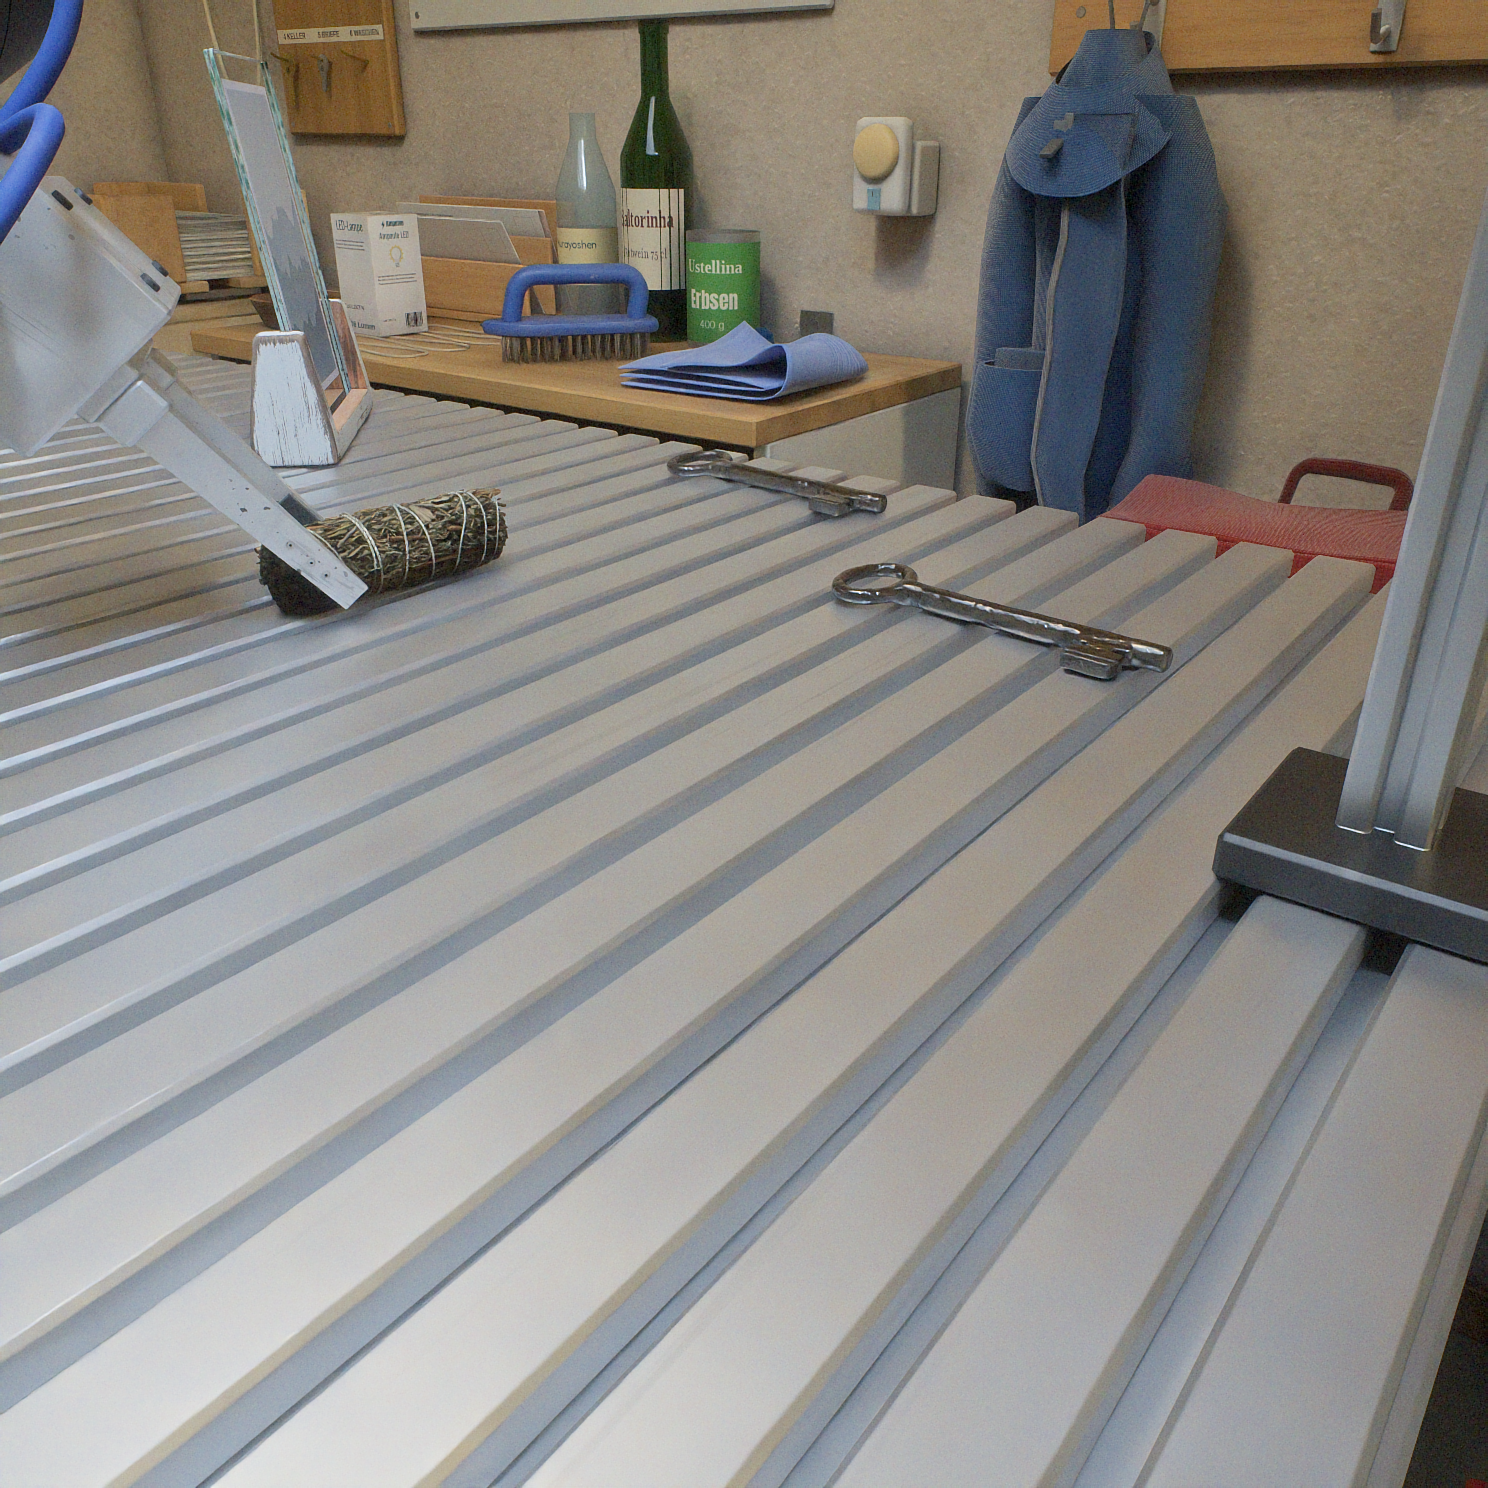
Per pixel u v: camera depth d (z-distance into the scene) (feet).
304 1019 0.821
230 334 4.432
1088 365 3.276
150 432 1.300
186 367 3.025
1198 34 3.265
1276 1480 0.540
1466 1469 3.698
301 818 1.051
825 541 1.769
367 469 2.132
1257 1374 0.585
